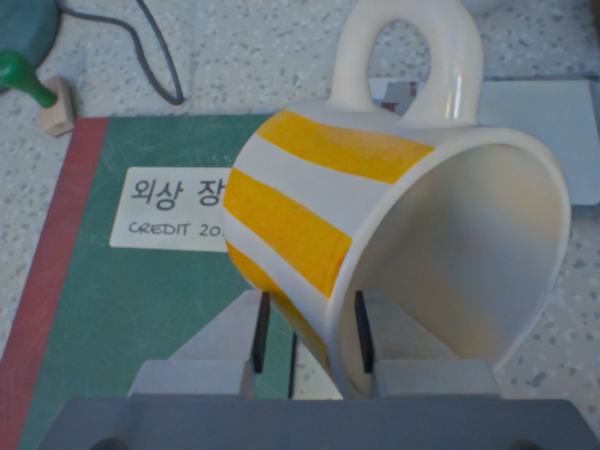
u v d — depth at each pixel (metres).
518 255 0.128
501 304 0.131
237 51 0.327
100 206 0.274
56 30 0.363
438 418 0.065
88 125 0.300
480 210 0.137
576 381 0.214
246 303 0.112
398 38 0.308
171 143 0.283
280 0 0.340
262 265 0.118
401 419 0.065
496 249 0.135
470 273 0.143
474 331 0.133
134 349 0.236
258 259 0.121
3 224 0.302
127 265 0.256
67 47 0.358
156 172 0.277
